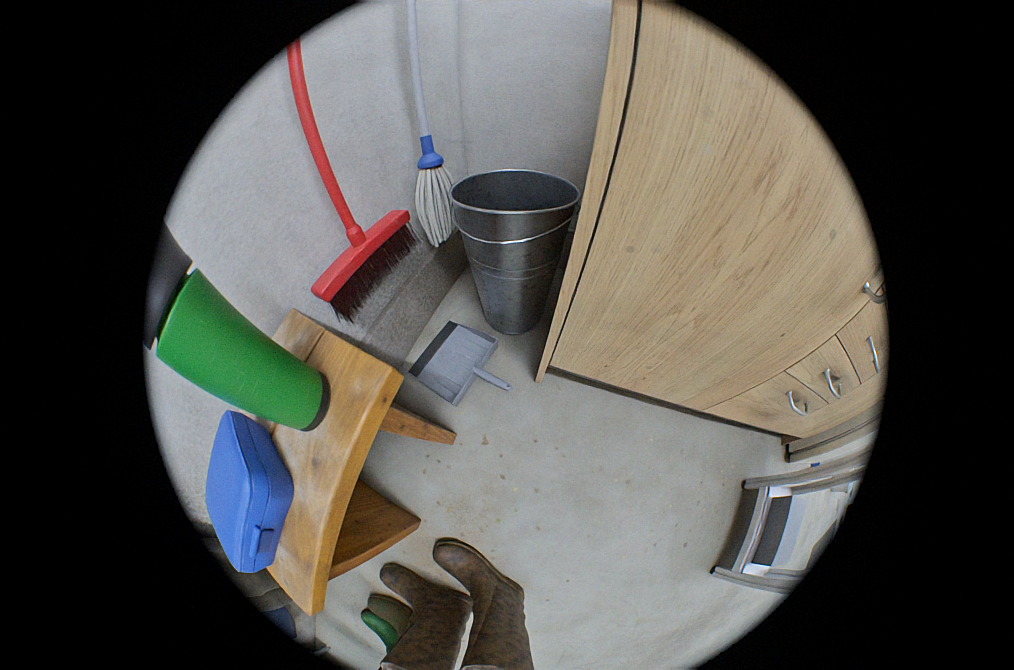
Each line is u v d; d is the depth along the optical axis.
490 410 0.605
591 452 0.542
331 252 0.319
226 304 0.057
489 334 0.735
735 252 0.137
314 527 0.099
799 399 0.206
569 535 0.419
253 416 0.144
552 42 0.181
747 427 0.523
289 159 0.131
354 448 0.159
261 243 0.159
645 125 0.094
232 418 0.084
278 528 0.074
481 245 0.407
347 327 0.429
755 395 0.289
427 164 0.379
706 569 0.253
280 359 0.114
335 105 0.133
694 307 0.222
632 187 0.147
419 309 0.681
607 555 0.374
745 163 0.067
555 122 0.425
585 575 0.344
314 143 0.130
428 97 0.301
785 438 0.420
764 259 0.118
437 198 0.453
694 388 0.370
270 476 0.089
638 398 0.621
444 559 0.337
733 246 0.134
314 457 0.141
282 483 0.101
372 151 0.284
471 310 0.787
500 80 0.327
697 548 0.321
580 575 0.345
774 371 0.212
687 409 0.592
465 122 0.478
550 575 0.352
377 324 0.513
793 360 0.167
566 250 0.820
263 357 0.093
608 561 0.362
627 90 0.080
